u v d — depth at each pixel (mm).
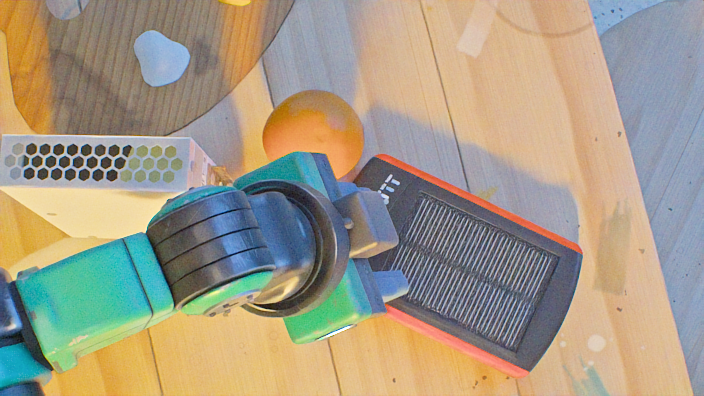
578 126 938
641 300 923
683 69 1256
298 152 762
